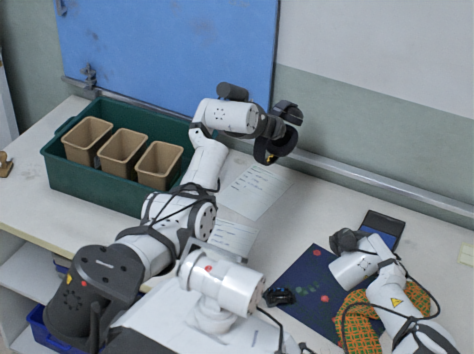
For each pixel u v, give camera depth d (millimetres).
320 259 1762
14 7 2195
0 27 2285
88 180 1834
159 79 2041
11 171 1986
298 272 1724
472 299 1680
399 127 1789
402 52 1656
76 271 1020
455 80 1635
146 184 1806
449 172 1801
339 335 1578
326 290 1683
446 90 1662
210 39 1861
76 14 2039
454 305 1664
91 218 1849
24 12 2188
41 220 1836
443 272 1746
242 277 921
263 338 980
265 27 1755
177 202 1279
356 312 1609
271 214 1887
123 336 948
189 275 943
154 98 2099
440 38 1589
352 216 1893
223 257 1756
